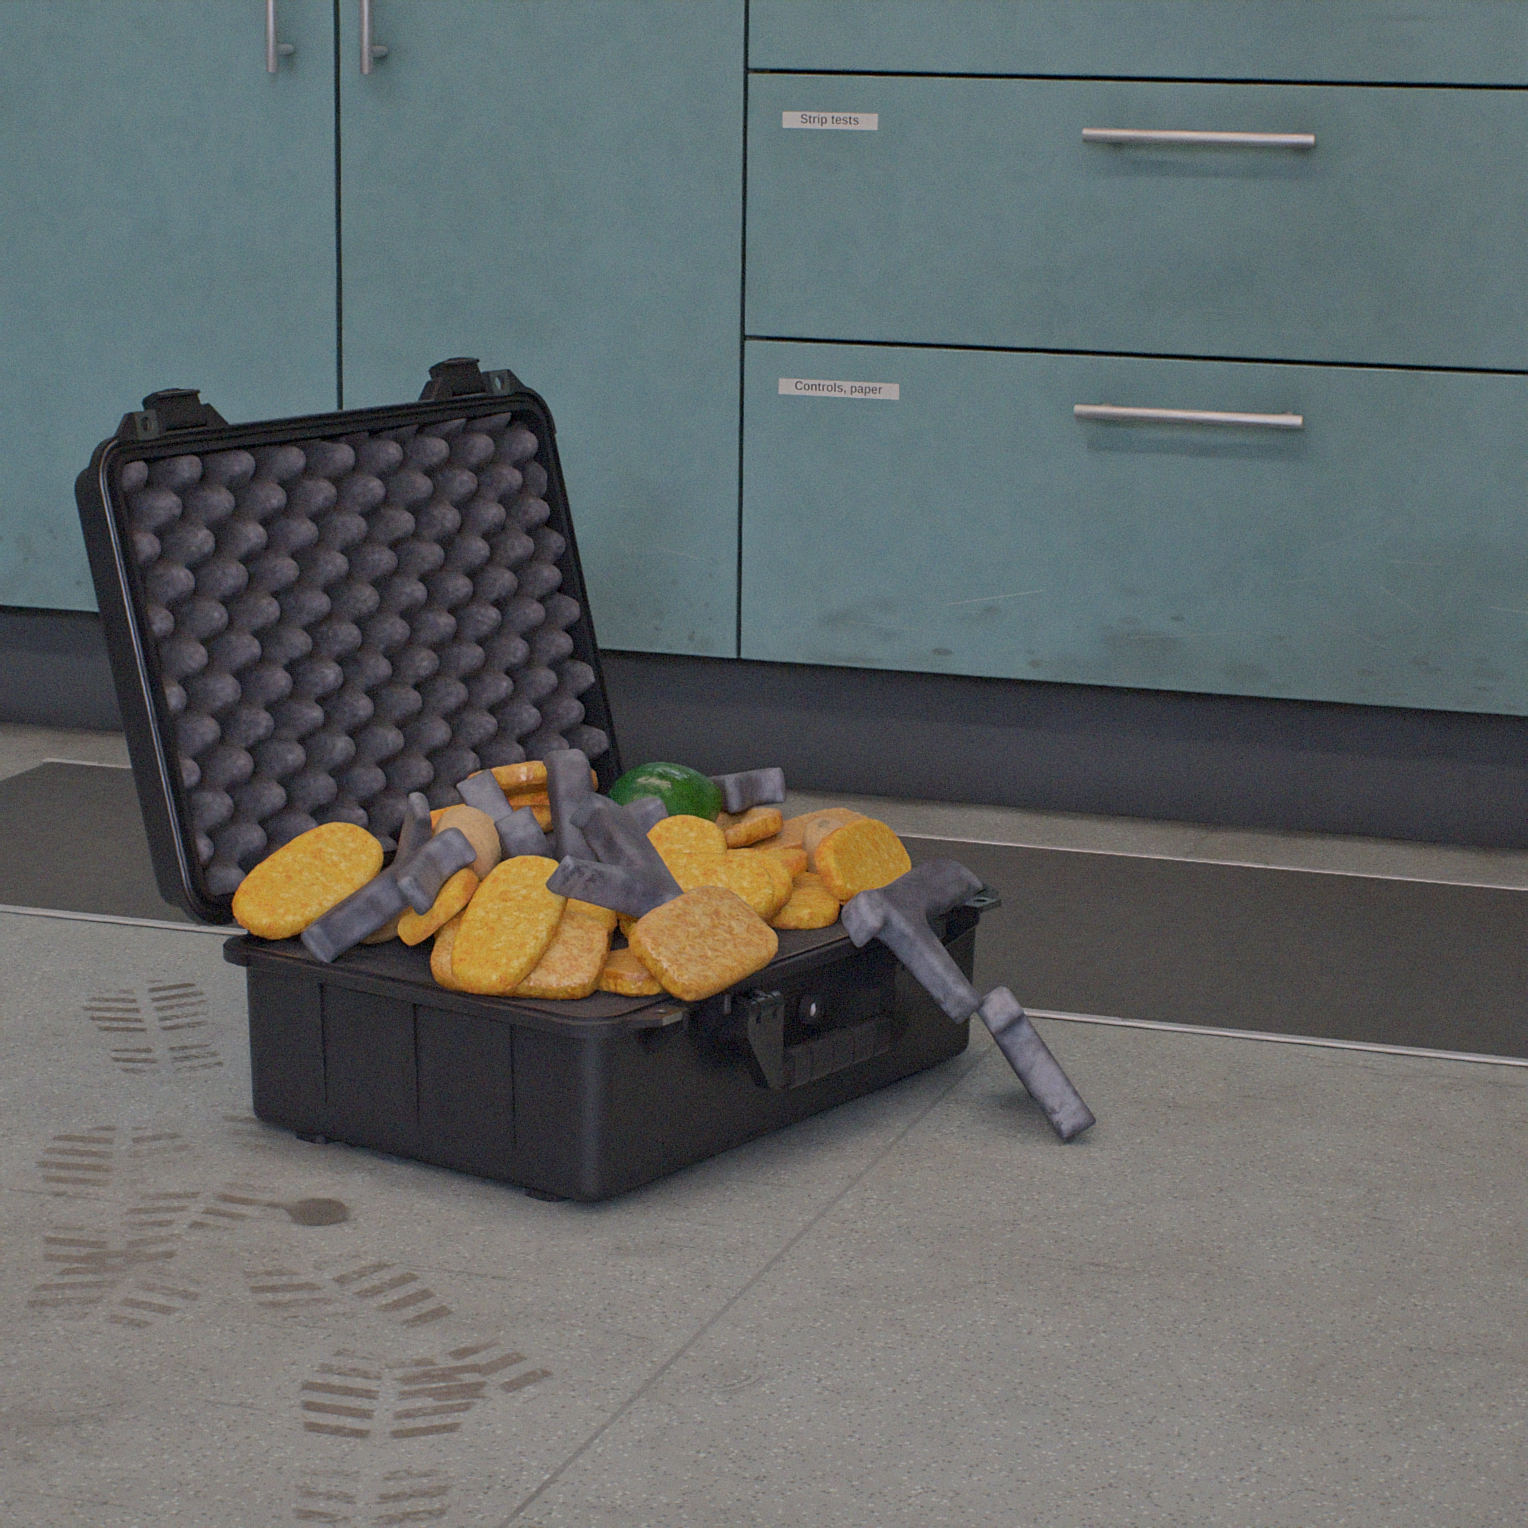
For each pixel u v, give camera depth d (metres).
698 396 3.397
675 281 3.383
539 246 3.419
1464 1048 2.659
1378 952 2.924
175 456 2.474
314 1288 2.140
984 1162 2.394
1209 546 3.271
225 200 3.511
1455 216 3.150
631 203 3.382
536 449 2.748
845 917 2.442
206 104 3.498
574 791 2.467
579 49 3.371
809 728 3.492
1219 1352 2.064
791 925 2.487
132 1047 2.625
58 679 3.739
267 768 2.508
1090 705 3.401
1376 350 3.192
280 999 2.398
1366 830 3.341
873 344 3.348
